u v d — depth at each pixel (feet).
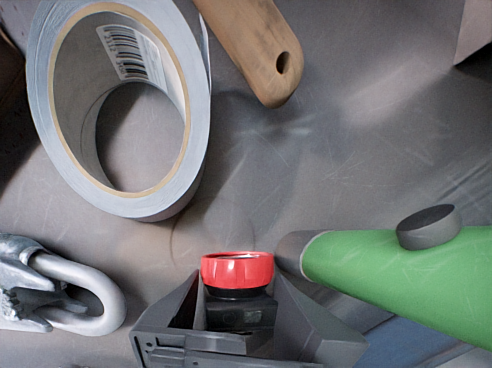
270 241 0.575
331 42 0.405
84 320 0.555
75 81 0.365
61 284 0.608
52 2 0.292
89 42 0.332
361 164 0.494
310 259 0.403
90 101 0.418
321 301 0.658
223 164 0.495
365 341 0.260
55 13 0.297
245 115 0.455
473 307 0.166
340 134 0.469
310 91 0.437
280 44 0.316
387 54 0.412
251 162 0.493
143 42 0.333
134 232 0.566
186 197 0.453
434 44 0.405
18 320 0.466
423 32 0.398
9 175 0.508
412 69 0.421
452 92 0.436
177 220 0.550
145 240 0.576
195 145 0.365
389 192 0.520
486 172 0.500
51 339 0.730
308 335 0.298
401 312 0.241
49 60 0.318
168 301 0.360
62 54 0.321
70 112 0.381
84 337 0.725
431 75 0.425
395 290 0.232
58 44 0.310
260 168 0.499
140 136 0.472
